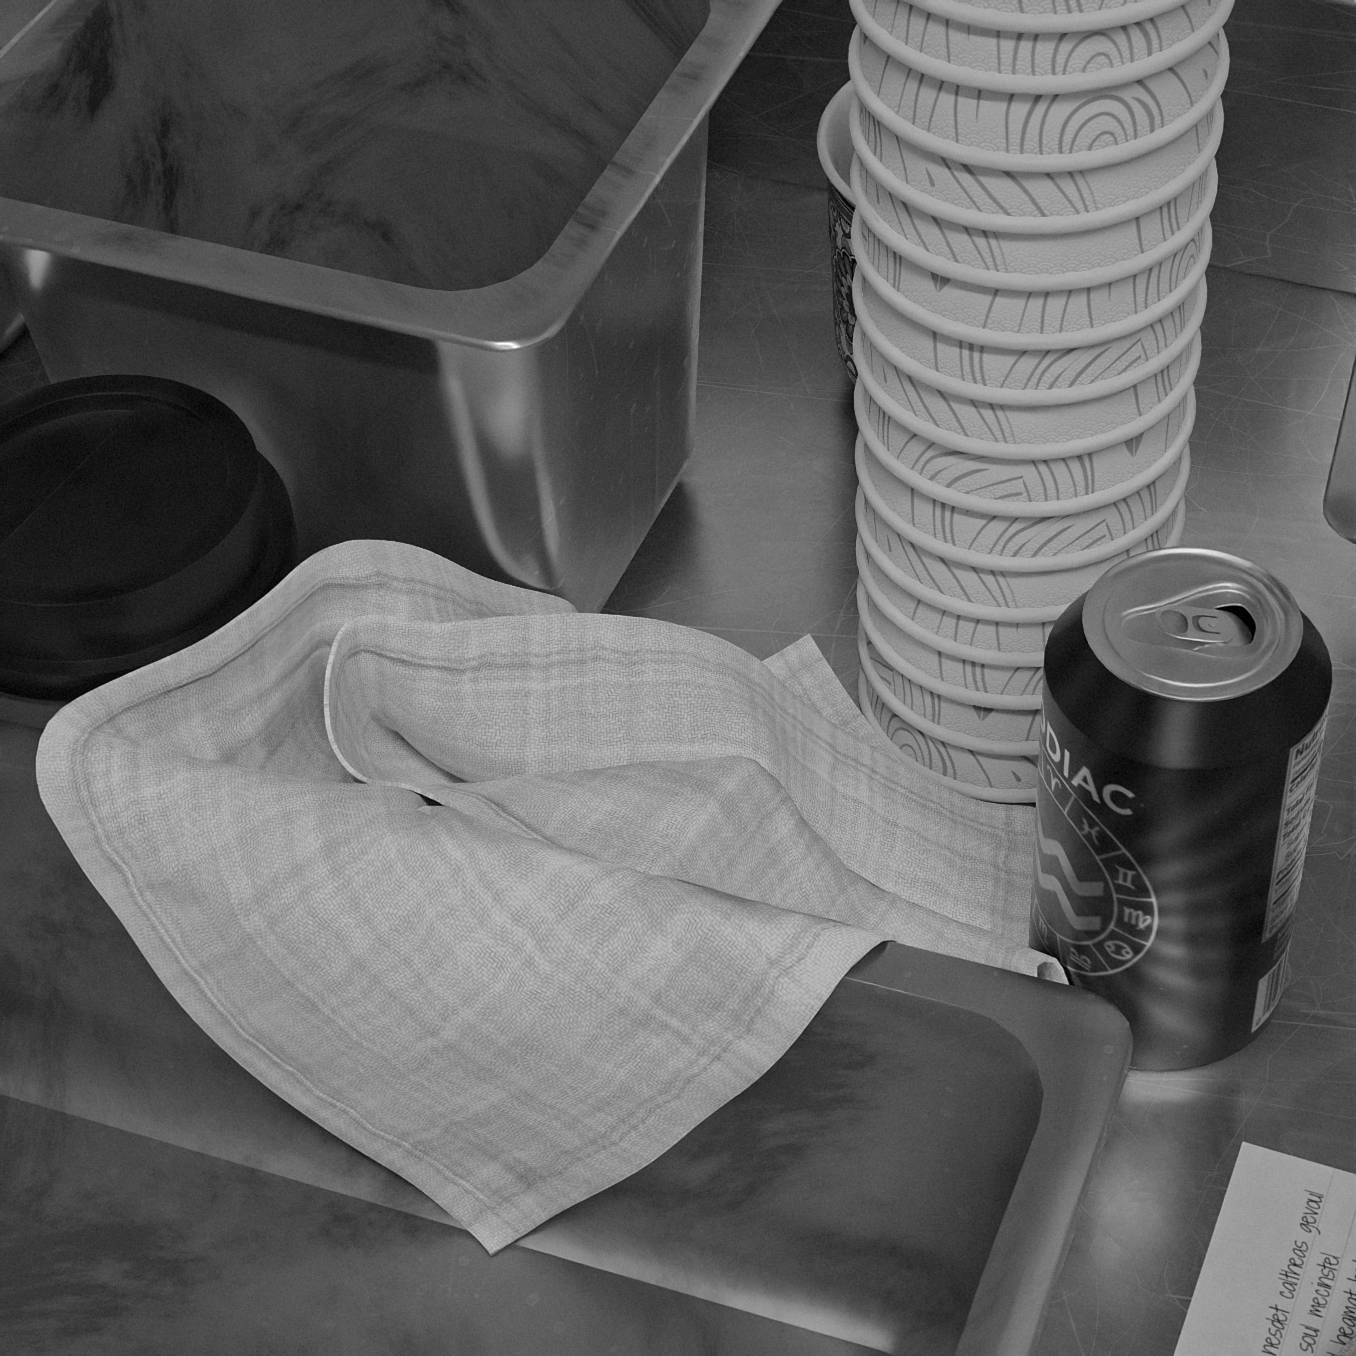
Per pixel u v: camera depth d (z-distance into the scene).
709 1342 0.606
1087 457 0.632
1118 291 0.600
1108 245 0.590
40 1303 0.622
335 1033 0.592
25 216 0.652
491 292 0.623
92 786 0.593
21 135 0.694
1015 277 0.591
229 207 0.790
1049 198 0.578
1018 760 0.701
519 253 0.791
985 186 0.579
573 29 0.735
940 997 0.543
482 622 0.654
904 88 0.577
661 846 0.624
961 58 0.560
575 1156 0.600
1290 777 0.582
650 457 0.751
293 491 0.699
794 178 0.892
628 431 0.725
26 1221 0.637
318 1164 0.641
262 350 0.662
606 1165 0.598
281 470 0.694
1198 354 0.643
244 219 0.797
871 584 0.690
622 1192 0.620
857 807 0.687
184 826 0.587
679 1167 0.606
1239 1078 0.647
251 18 0.766
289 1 0.763
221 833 0.585
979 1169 0.567
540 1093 0.585
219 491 0.625
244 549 0.621
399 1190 0.636
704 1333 0.608
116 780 0.593
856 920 0.668
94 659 0.611
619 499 0.735
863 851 0.681
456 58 0.755
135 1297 0.622
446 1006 0.574
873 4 0.574
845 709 0.730
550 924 0.563
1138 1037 0.635
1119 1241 0.619
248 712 0.641
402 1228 0.630
